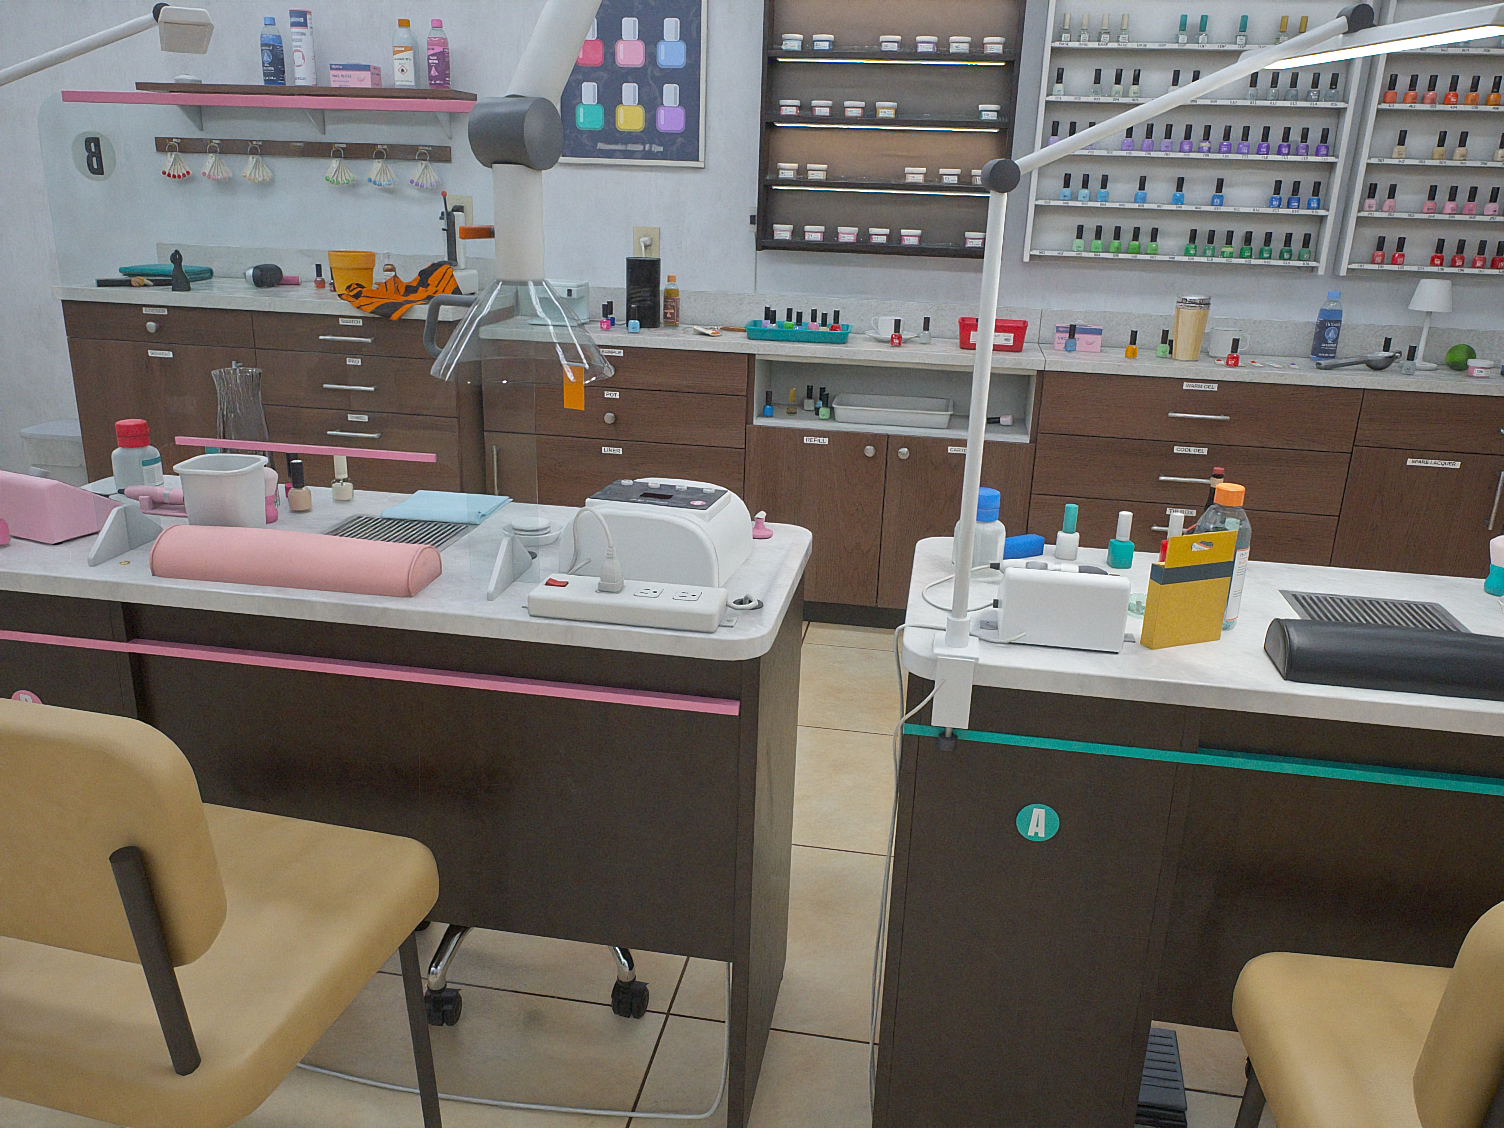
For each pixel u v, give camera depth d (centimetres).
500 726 143.7
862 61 318.1
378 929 124.4
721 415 328.0
